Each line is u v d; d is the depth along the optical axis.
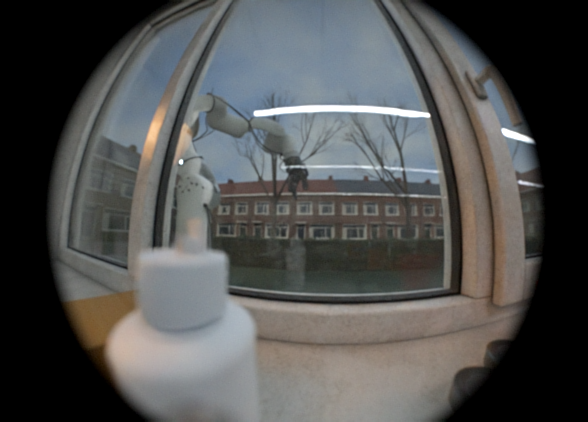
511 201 0.142
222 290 0.052
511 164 0.147
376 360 0.141
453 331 0.155
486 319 0.147
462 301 0.161
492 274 0.155
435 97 0.221
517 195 0.141
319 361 0.149
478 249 0.164
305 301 0.217
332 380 0.120
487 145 0.159
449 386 0.082
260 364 0.142
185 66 0.286
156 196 0.273
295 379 0.123
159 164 0.273
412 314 0.169
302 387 0.113
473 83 0.162
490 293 0.152
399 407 0.079
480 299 0.154
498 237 0.150
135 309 0.086
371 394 0.098
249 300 0.218
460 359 0.108
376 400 0.090
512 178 0.145
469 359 0.102
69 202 0.343
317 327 0.183
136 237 0.238
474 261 0.167
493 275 0.154
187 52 0.297
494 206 0.158
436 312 0.164
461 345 0.127
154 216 0.269
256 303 0.209
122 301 0.091
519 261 0.131
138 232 0.238
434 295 0.192
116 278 0.237
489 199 0.168
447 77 0.198
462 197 0.195
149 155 0.257
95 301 0.076
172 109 0.282
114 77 0.416
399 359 0.135
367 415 0.078
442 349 0.132
